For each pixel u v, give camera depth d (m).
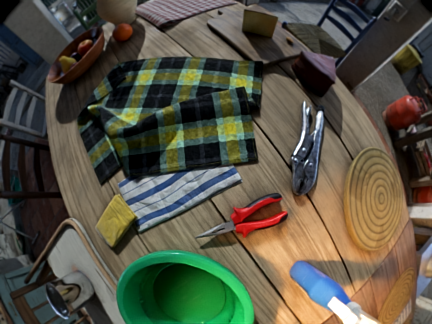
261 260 0.349
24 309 0.194
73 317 0.869
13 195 0.334
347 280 0.343
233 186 0.359
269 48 0.364
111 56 0.386
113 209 0.339
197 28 0.390
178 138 0.361
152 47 0.385
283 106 0.370
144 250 0.350
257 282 0.346
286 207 0.356
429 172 0.802
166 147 0.360
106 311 0.324
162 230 0.353
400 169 1.122
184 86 0.370
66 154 0.365
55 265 0.330
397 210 0.330
